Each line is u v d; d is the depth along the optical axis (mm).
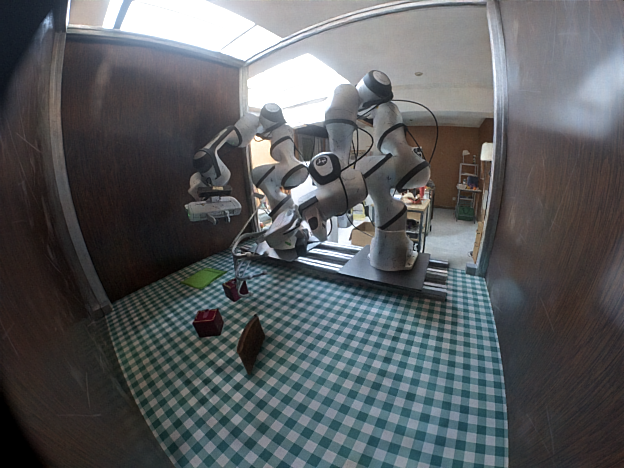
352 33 1325
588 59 111
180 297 614
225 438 235
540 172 313
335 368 401
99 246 471
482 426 247
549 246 271
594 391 100
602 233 142
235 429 254
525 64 301
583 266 173
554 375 176
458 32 1141
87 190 402
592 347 126
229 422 264
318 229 480
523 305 338
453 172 5176
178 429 224
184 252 830
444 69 1889
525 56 289
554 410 146
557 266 238
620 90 81
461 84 2197
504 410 263
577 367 139
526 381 239
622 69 68
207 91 746
